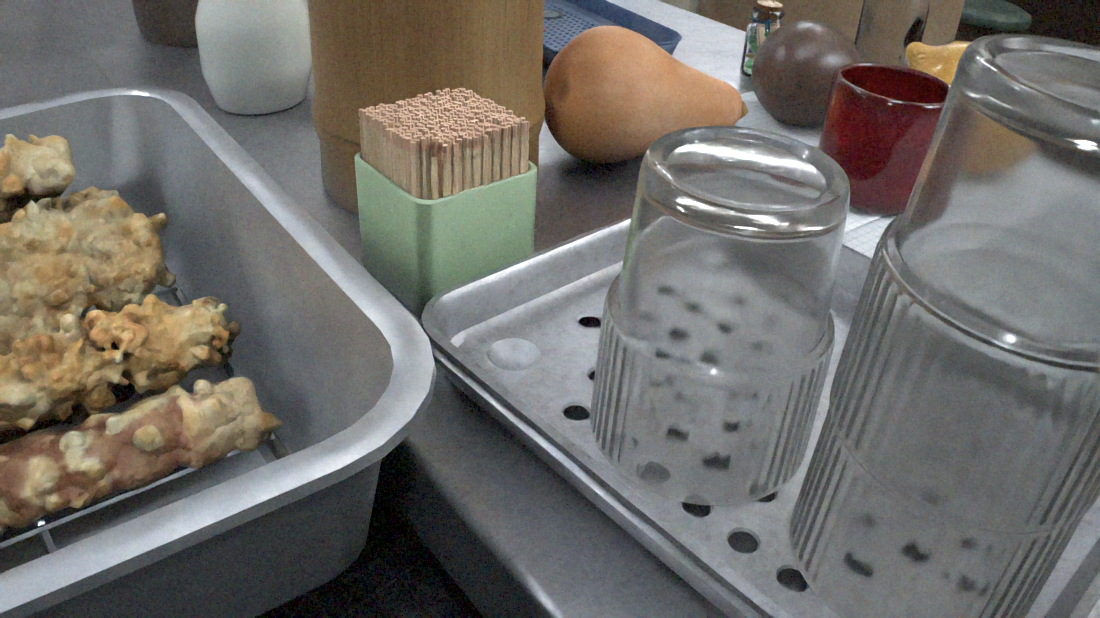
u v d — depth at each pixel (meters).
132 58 0.546
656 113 0.394
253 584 0.226
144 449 0.251
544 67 0.551
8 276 0.294
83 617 0.190
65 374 0.249
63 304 0.308
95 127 0.389
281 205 0.298
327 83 0.350
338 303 0.263
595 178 0.417
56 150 0.320
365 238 0.325
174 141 0.380
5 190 0.299
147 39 0.578
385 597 0.260
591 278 0.326
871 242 0.377
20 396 0.240
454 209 0.290
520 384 0.274
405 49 0.326
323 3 0.330
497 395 0.247
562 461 0.232
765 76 0.456
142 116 0.392
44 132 0.376
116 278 0.311
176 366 0.276
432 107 0.308
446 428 0.266
